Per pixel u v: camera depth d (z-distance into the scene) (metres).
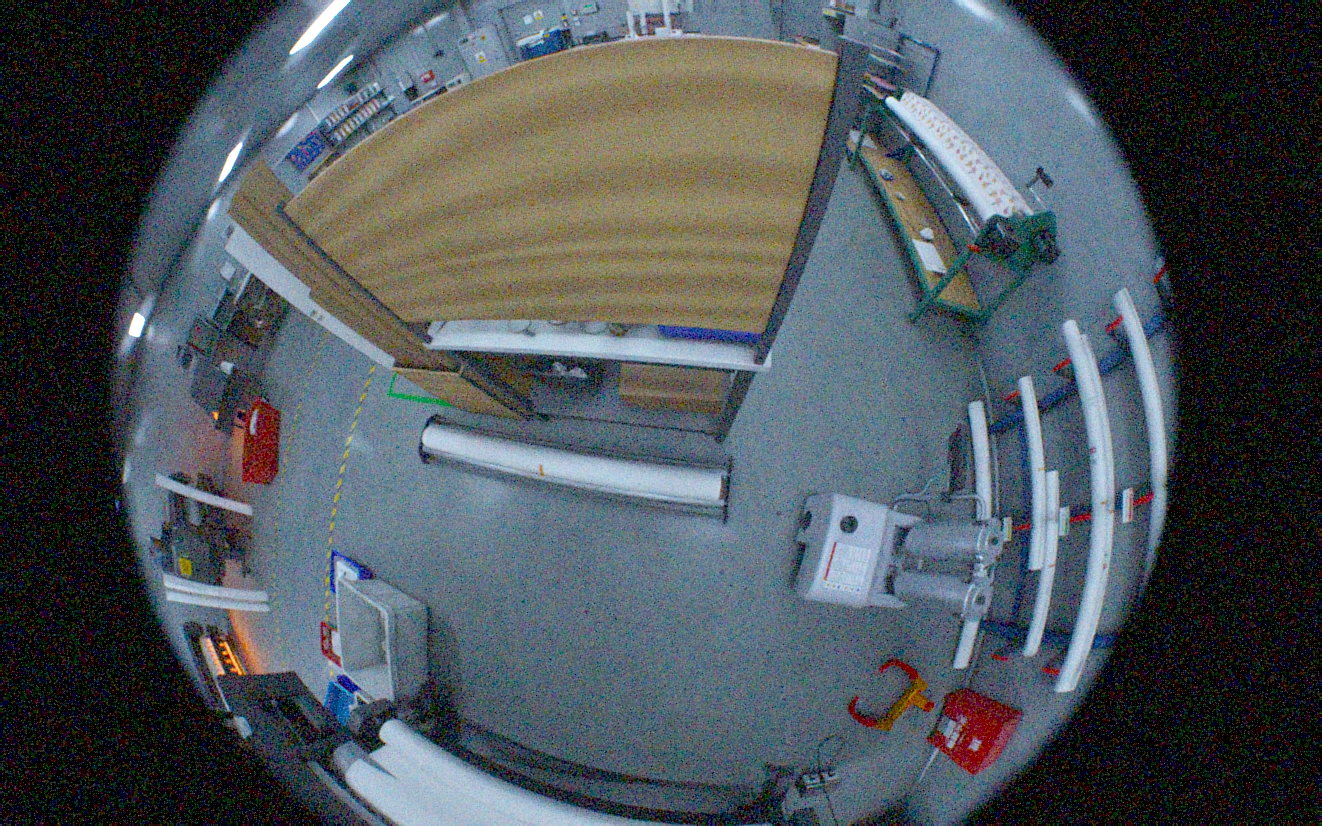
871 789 0.526
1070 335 0.509
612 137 0.268
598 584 1.351
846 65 0.137
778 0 2.289
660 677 1.143
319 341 2.419
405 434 1.789
